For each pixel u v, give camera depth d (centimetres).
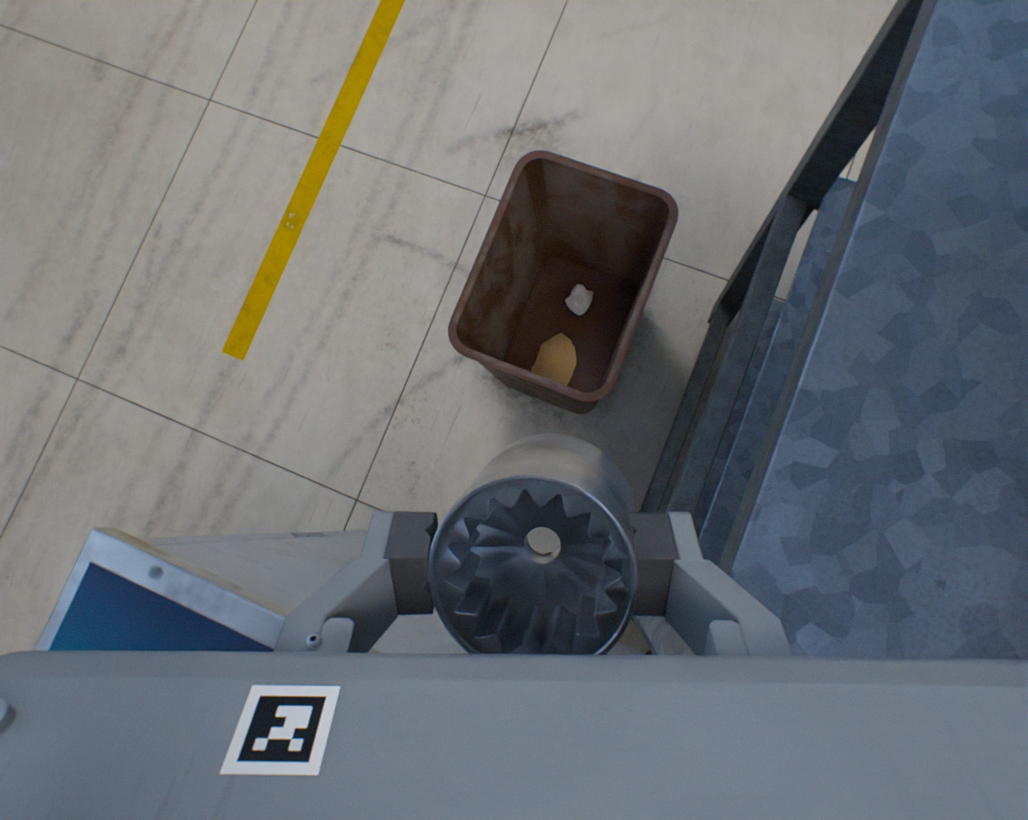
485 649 15.2
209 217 137.1
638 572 15.2
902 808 9.7
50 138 143.5
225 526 127.3
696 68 131.1
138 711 11.2
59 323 137.0
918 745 10.4
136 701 11.3
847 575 34.2
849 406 35.4
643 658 11.9
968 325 35.4
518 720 10.9
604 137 131.0
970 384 35.0
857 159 125.3
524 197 103.0
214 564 57.9
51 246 139.7
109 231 138.9
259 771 10.3
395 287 130.8
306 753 10.5
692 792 9.9
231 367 131.9
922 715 10.8
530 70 134.6
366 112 136.9
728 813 9.7
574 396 91.9
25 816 9.9
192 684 11.5
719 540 69.9
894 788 9.9
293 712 11.1
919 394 35.2
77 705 11.3
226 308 133.8
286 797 10.0
